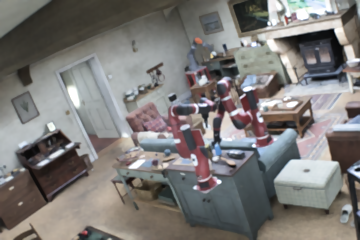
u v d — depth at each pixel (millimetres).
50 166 6540
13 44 2104
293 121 5473
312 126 5550
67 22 1611
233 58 9083
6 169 6438
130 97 8191
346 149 3842
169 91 9316
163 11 9175
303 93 6949
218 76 9561
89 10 1455
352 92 6103
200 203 3975
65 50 7320
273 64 7613
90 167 7437
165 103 8623
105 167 7172
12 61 2236
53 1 1591
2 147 6397
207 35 9314
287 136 4258
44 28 1768
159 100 8495
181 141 3305
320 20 6082
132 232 4642
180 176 3970
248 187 3592
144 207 5151
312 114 5581
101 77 7970
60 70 7240
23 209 6156
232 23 8632
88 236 3483
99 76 8005
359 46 6587
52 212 6060
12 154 6531
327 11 6118
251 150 3843
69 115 7391
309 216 3673
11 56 2215
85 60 7652
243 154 3644
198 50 9764
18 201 6100
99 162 7565
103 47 7974
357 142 3708
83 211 5697
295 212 3828
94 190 6319
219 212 3824
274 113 5415
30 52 1992
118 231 4780
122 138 8508
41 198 6412
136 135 6313
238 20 8456
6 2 1132
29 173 6269
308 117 5582
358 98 5840
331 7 6243
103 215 5346
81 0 1459
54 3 1594
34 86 6862
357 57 6467
